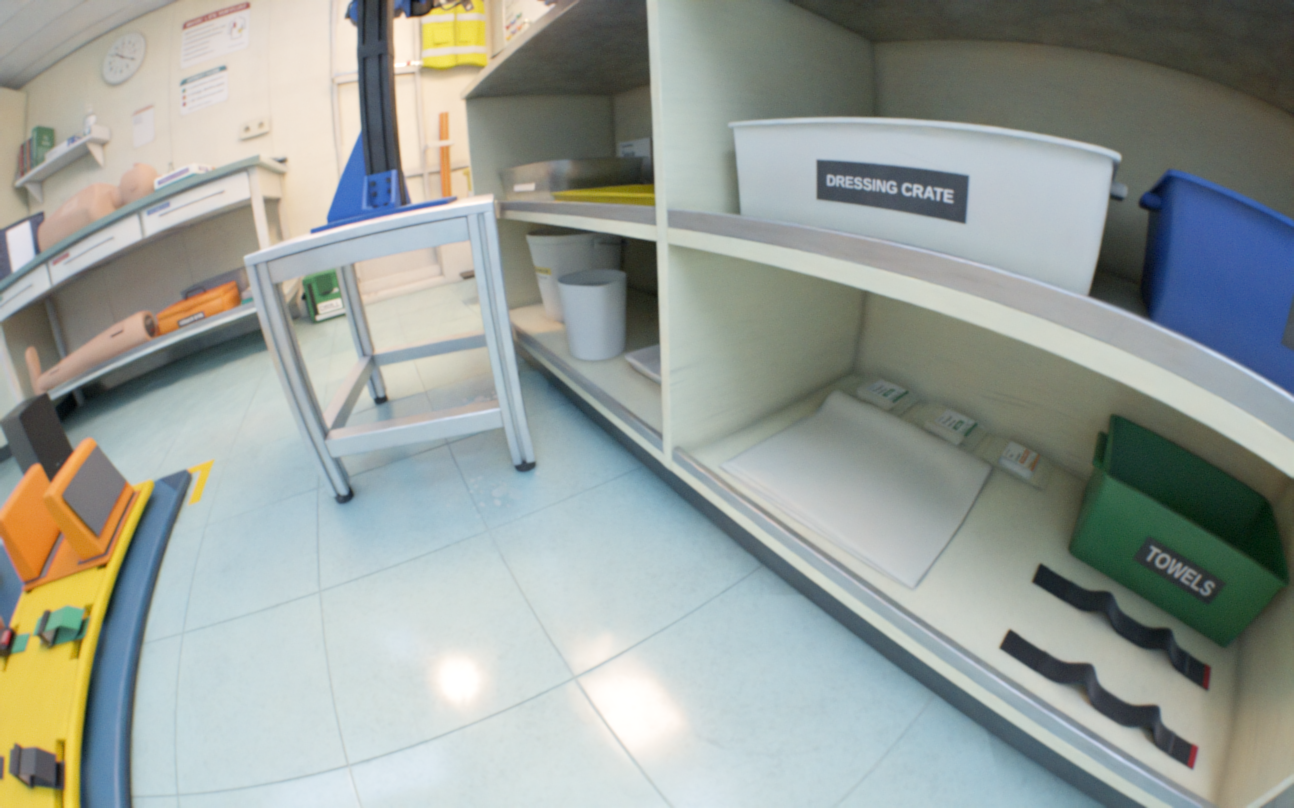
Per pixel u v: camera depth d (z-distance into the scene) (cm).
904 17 42.1
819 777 30.4
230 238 159.0
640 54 76.2
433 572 57.2
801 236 34.2
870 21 46.8
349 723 34.1
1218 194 9.5
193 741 22.9
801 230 34.0
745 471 59.5
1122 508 30.1
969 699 31.6
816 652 44.4
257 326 183.8
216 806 17.0
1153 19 12.8
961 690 32.6
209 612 42.1
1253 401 7.9
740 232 39.7
